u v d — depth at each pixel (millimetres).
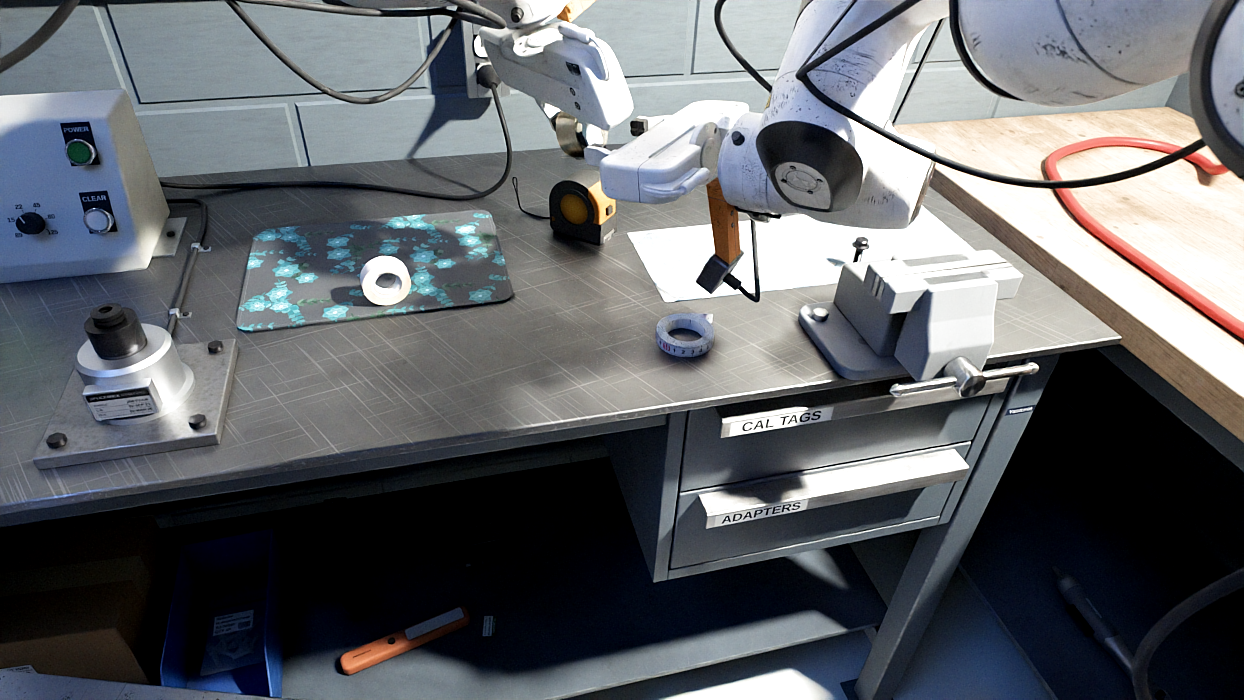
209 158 1138
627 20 1170
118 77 1044
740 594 1422
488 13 470
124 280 914
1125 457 1750
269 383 777
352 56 1103
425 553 1470
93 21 997
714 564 1033
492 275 944
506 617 1368
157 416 711
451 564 1453
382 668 1284
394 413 748
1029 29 380
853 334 853
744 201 726
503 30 764
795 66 598
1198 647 1365
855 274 844
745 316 899
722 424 818
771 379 809
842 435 935
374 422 737
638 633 1352
